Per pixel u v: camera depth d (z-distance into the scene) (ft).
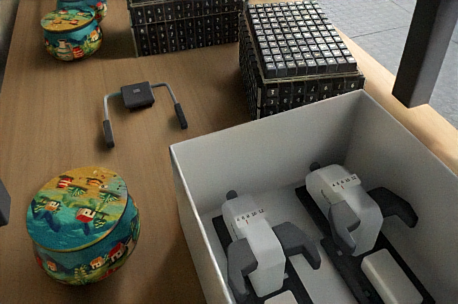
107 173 1.169
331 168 1.227
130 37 2.284
